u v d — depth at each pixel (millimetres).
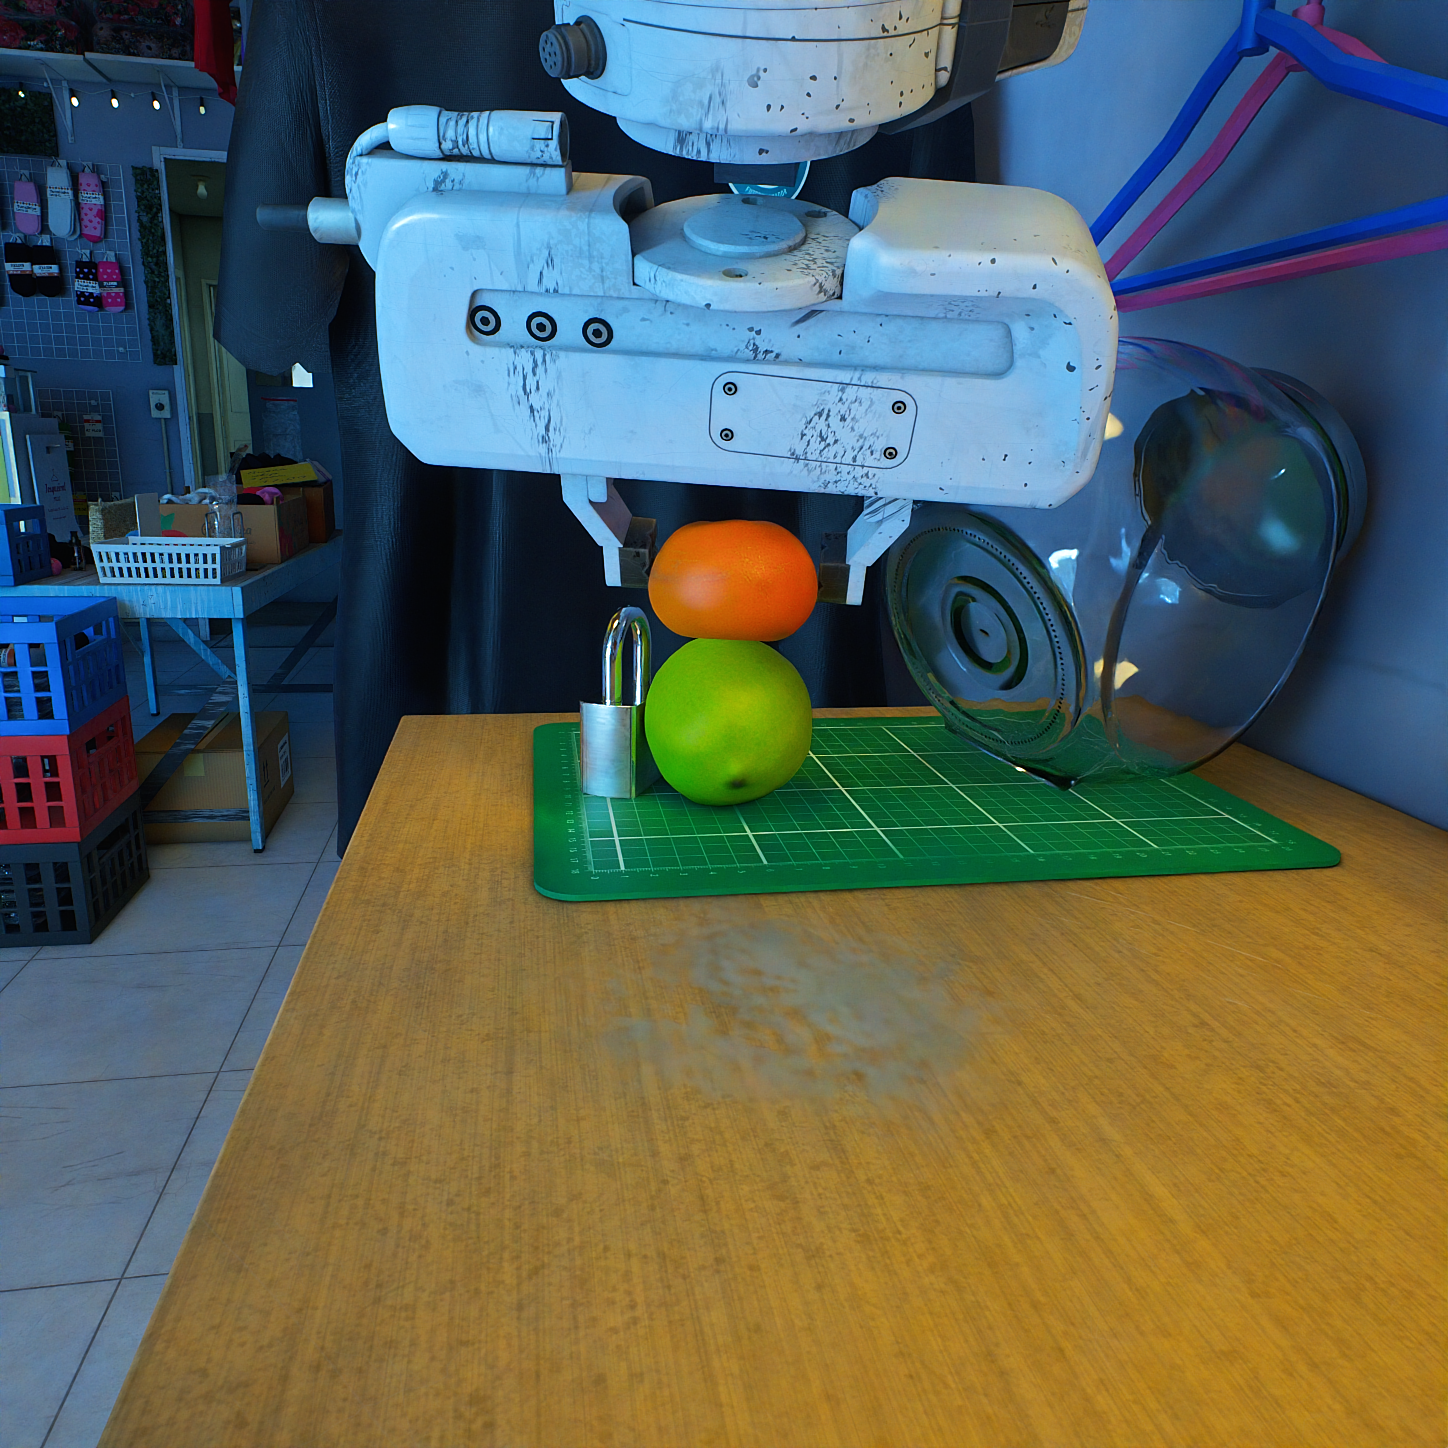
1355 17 490
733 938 328
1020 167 817
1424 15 453
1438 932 347
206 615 2407
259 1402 167
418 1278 193
